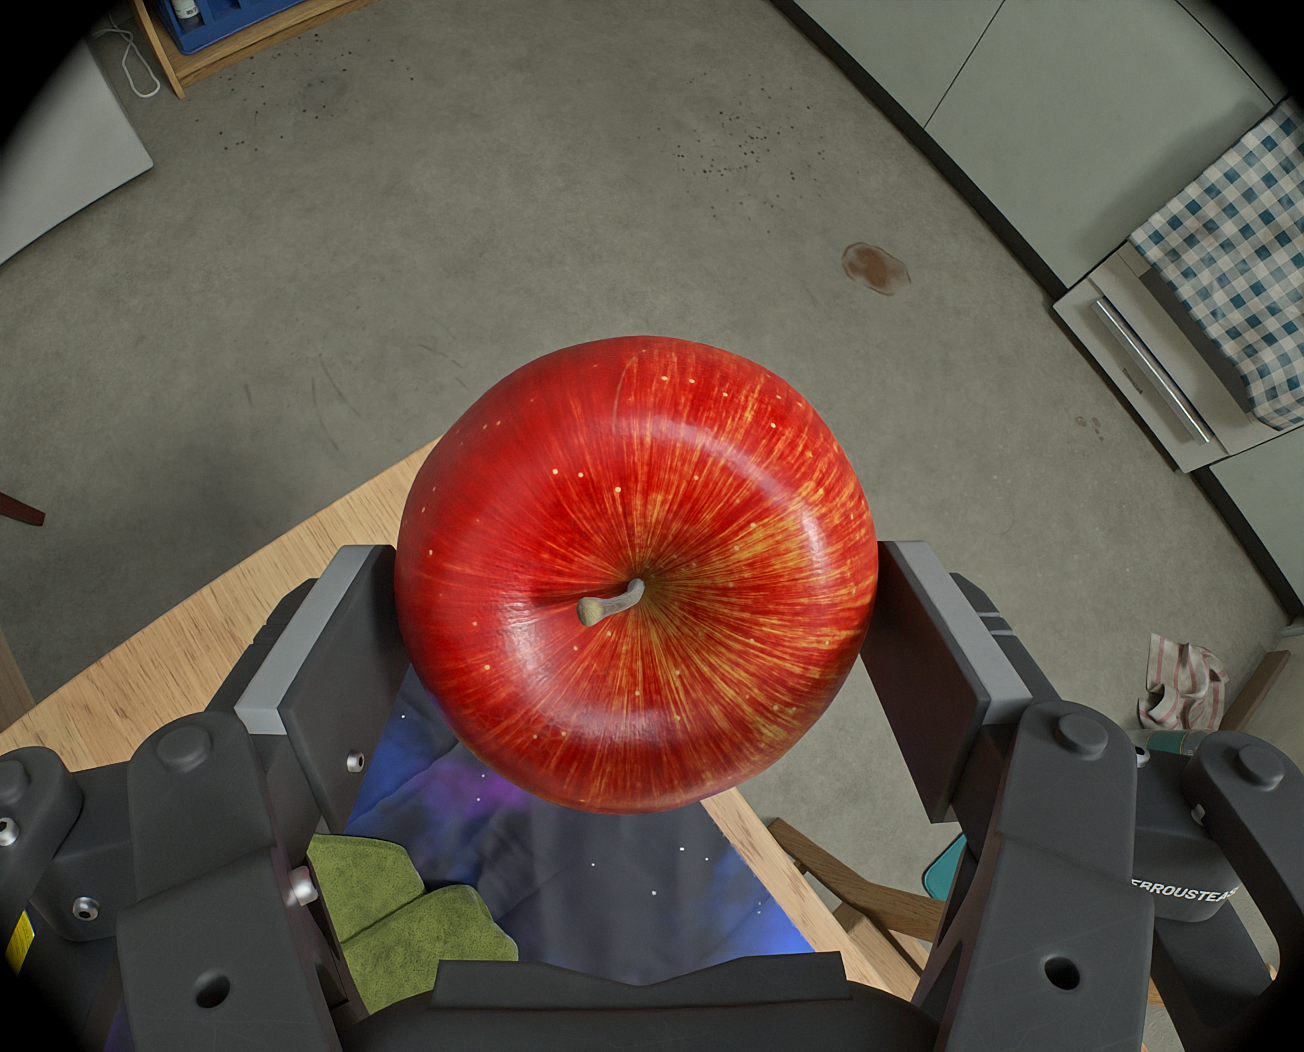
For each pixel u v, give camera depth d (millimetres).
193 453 1137
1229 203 975
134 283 1192
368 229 1295
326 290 1250
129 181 1241
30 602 1029
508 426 81
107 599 1055
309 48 1386
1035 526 1370
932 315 1458
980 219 1556
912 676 90
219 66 1329
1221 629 1391
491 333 1281
